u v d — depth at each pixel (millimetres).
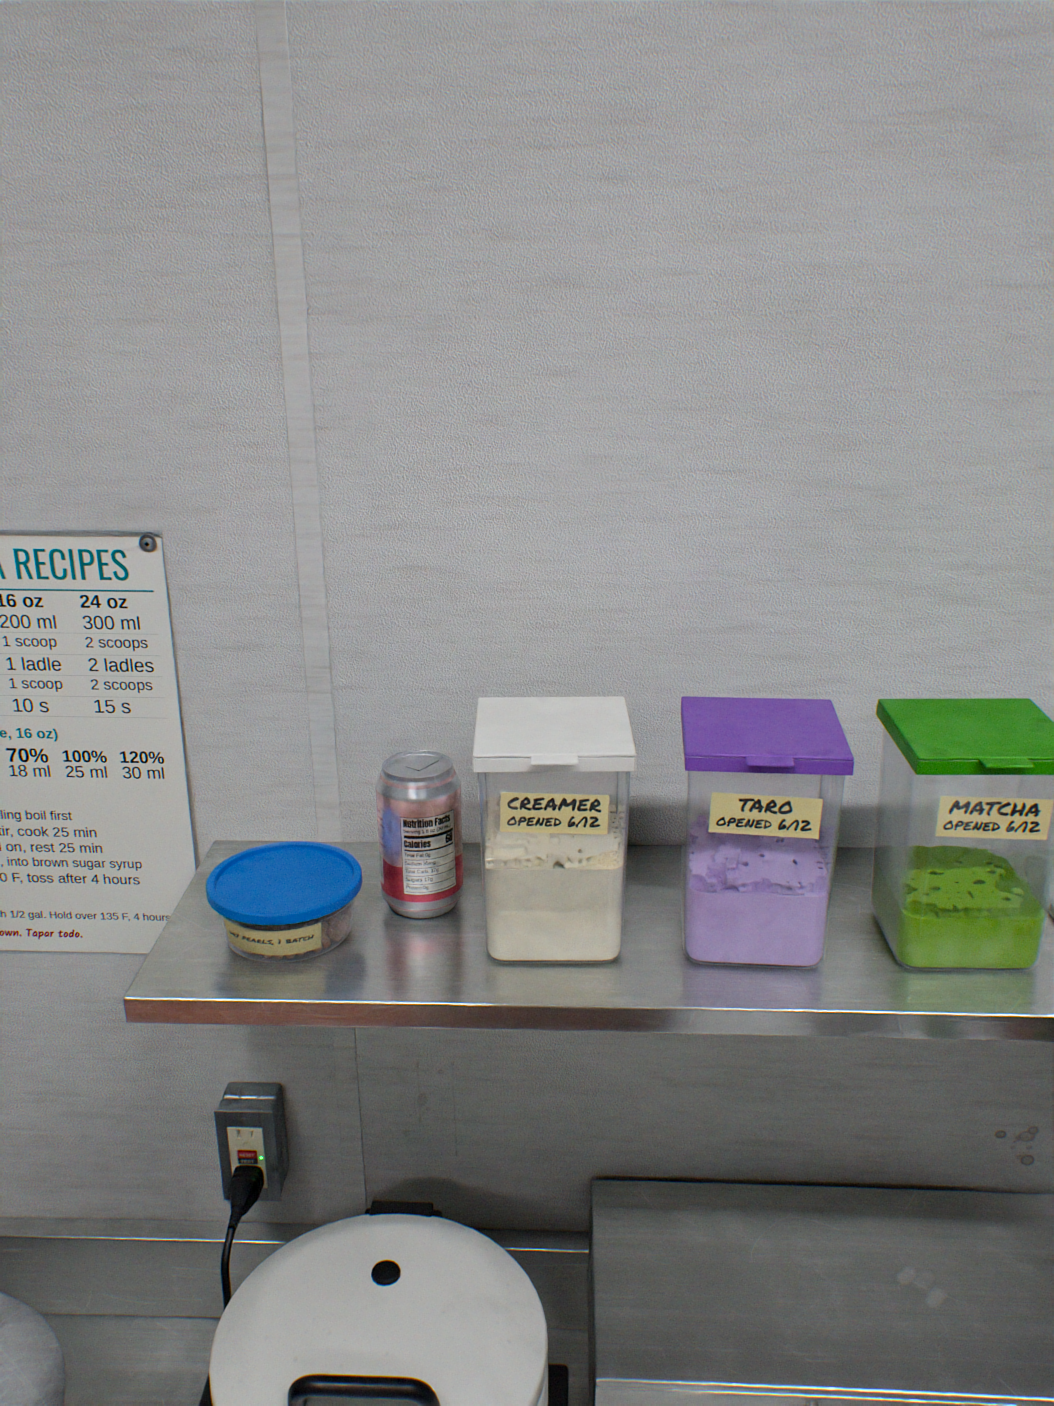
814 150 903
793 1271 1103
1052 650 1024
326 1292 1012
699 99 895
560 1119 1216
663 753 1074
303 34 894
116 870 1141
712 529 1003
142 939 1165
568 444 986
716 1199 1184
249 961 939
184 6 892
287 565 1033
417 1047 1195
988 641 1024
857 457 977
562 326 954
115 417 997
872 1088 1184
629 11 878
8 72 914
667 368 961
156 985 911
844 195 912
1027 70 879
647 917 989
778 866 917
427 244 939
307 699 1072
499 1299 1005
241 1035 1201
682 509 999
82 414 998
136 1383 1224
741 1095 1195
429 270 945
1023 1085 1173
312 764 1093
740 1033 880
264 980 915
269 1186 1206
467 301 952
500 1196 1253
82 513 1027
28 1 897
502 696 1064
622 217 925
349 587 1037
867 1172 1218
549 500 1002
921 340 944
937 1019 867
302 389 979
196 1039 1206
